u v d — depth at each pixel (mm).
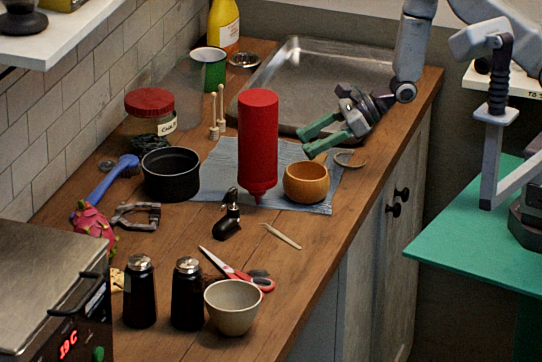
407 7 3008
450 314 4015
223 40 3651
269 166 3025
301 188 3070
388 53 3687
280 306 2794
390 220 3498
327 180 3090
